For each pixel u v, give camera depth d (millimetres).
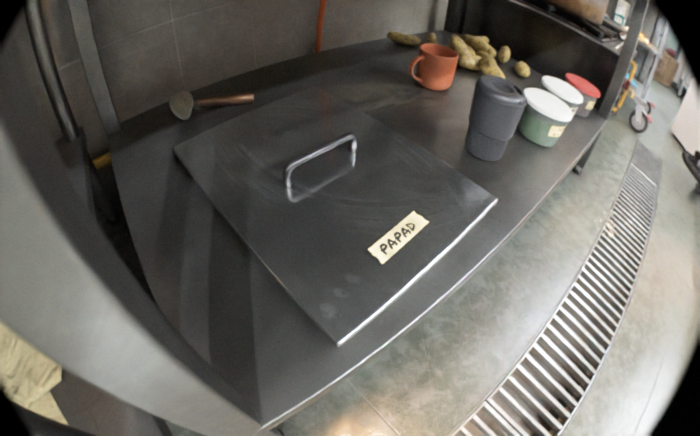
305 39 860
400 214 436
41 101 481
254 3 695
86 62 455
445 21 1064
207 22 656
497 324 588
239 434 244
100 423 219
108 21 494
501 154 546
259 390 298
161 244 411
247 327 345
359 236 410
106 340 83
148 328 100
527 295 630
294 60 804
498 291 639
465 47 833
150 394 117
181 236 422
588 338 554
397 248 399
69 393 230
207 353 320
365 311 344
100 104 530
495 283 652
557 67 926
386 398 499
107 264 87
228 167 487
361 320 337
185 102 566
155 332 107
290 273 372
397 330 349
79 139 528
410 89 714
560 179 538
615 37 981
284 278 367
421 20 1073
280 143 528
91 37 432
